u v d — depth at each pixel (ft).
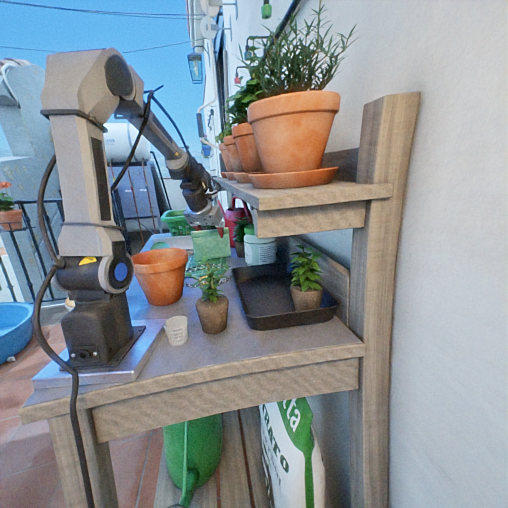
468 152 1.011
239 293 1.859
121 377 1.285
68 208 1.287
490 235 0.968
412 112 1.169
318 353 1.408
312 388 1.538
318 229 1.286
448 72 1.070
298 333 1.536
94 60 1.268
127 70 1.431
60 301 11.184
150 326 1.613
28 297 10.439
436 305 1.200
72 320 1.257
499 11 0.923
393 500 1.768
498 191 0.934
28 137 10.909
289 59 1.440
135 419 1.409
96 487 1.433
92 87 1.260
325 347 1.421
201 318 1.555
